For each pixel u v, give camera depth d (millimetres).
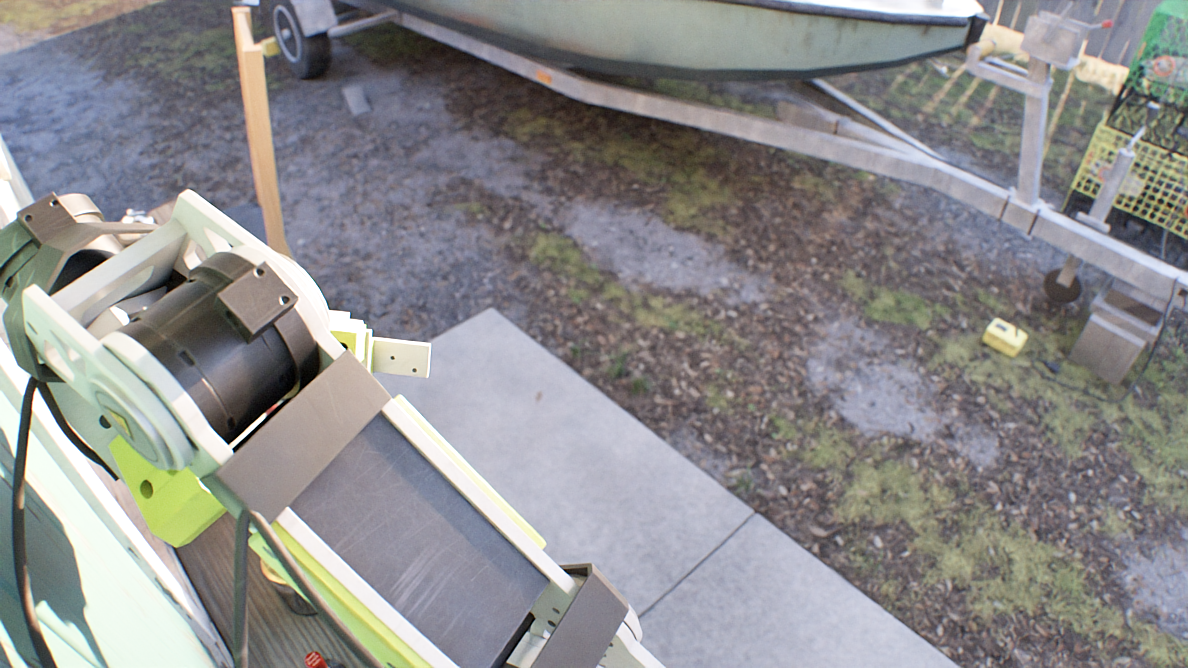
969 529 1901
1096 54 4711
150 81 4375
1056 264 2851
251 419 249
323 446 245
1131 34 4476
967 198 2609
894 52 2390
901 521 1929
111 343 218
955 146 3637
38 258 265
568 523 1938
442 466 272
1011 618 1694
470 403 2263
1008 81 2266
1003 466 2063
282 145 3593
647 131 3663
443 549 262
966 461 2081
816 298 2658
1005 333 2427
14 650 227
